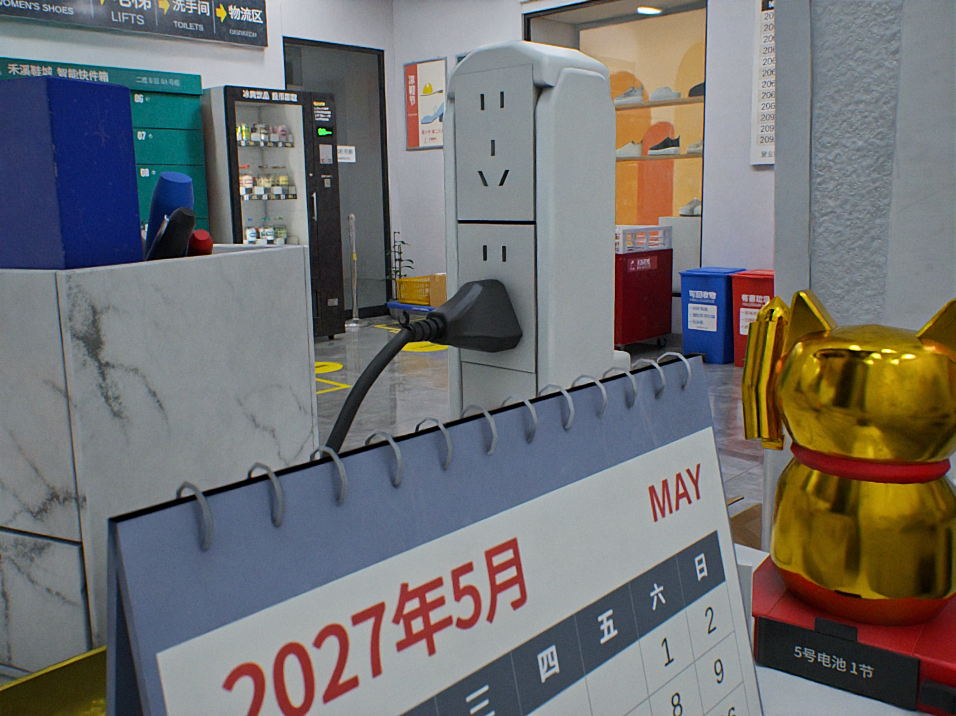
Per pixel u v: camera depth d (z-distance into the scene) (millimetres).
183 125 5828
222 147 5895
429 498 160
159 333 347
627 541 200
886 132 557
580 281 415
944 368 325
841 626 334
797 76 588
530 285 408
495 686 165
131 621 121
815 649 342
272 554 136
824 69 578
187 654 124
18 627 344
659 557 208
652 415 213
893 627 342
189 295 361
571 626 183
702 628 217
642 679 198
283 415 426
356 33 7388
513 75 398
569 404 187
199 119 5906
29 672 349
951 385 324
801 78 586
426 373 5363
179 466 361
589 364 427
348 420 365
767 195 5482
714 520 227
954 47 430
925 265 453
